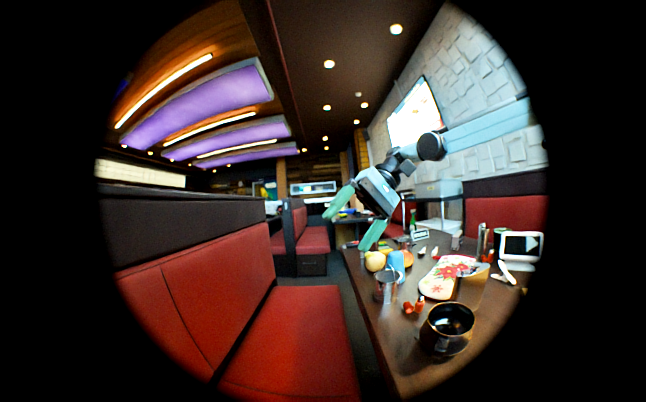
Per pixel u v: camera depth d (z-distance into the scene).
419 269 0.416
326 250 1.794
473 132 0.162
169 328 0.105
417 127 1.685
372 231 0.289
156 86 0.961
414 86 1.477
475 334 0.089
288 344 0.362
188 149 3.161
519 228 0.349
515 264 0.163
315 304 0.653
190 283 0.218
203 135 2.896
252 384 0.157
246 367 0.216
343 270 1.918
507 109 0.091
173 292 0.160
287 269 1.792
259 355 0.284
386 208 0.277
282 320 0.512
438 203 1.552
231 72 1.308
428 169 1.712
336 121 3.704
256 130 3.137
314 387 0.175
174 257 0.206
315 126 3.924
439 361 0.081
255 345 0.330
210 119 2.571
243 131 3.052
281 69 1.752
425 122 1.487
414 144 0.266
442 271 0.318
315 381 0.197
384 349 0.149
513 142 0.463
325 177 6.385
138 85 0.776
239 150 4.514
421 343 0.133
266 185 6.512
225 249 0.411
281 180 6.283
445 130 0.238
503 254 0.203
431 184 1.163
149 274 0.123
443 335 0.099
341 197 0.262
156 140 2.062
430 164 1.668
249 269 0.534
